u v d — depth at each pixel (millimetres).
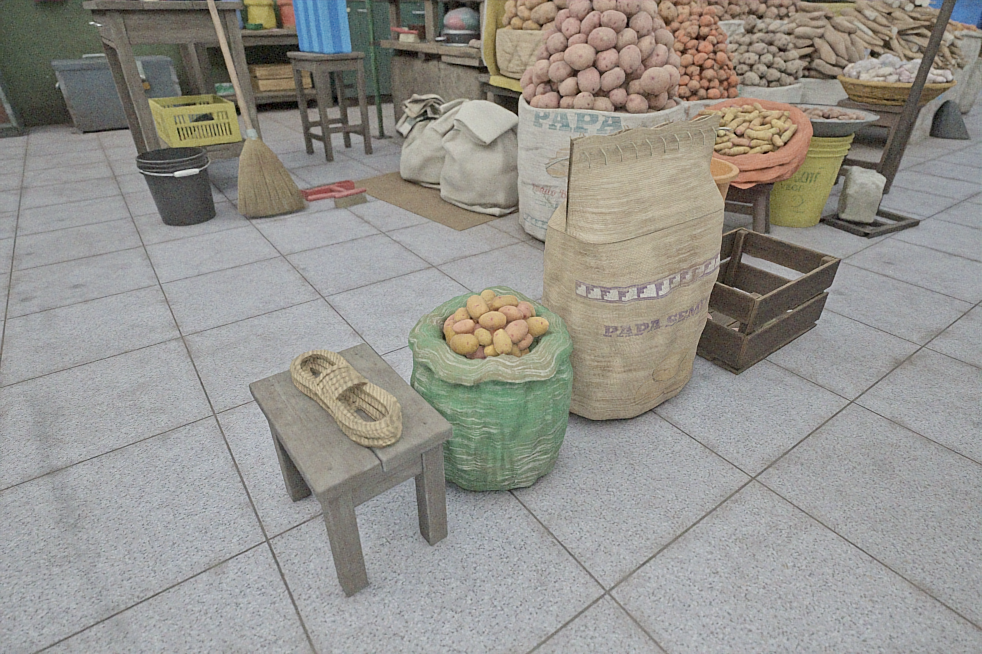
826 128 1953
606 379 1077
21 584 836
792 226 2193
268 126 4071
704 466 1051
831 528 926
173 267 1858
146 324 1523
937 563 868
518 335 878
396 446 745
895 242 2056
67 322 1533
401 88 3524
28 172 2932
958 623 783
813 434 1130
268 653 747
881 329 1499
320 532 919
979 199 2517
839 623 783
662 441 1112
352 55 2971
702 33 2229
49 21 3886
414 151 2611
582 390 1108
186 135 2344
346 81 4686
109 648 752
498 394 854
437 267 1858
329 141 3083
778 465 1053
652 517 946
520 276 1795
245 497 985
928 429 1143
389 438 738
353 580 805
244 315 1568
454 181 2341
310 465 714
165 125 2293
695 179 1050
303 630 774
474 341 874
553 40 1750
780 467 1049
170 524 933
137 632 772
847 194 2145
